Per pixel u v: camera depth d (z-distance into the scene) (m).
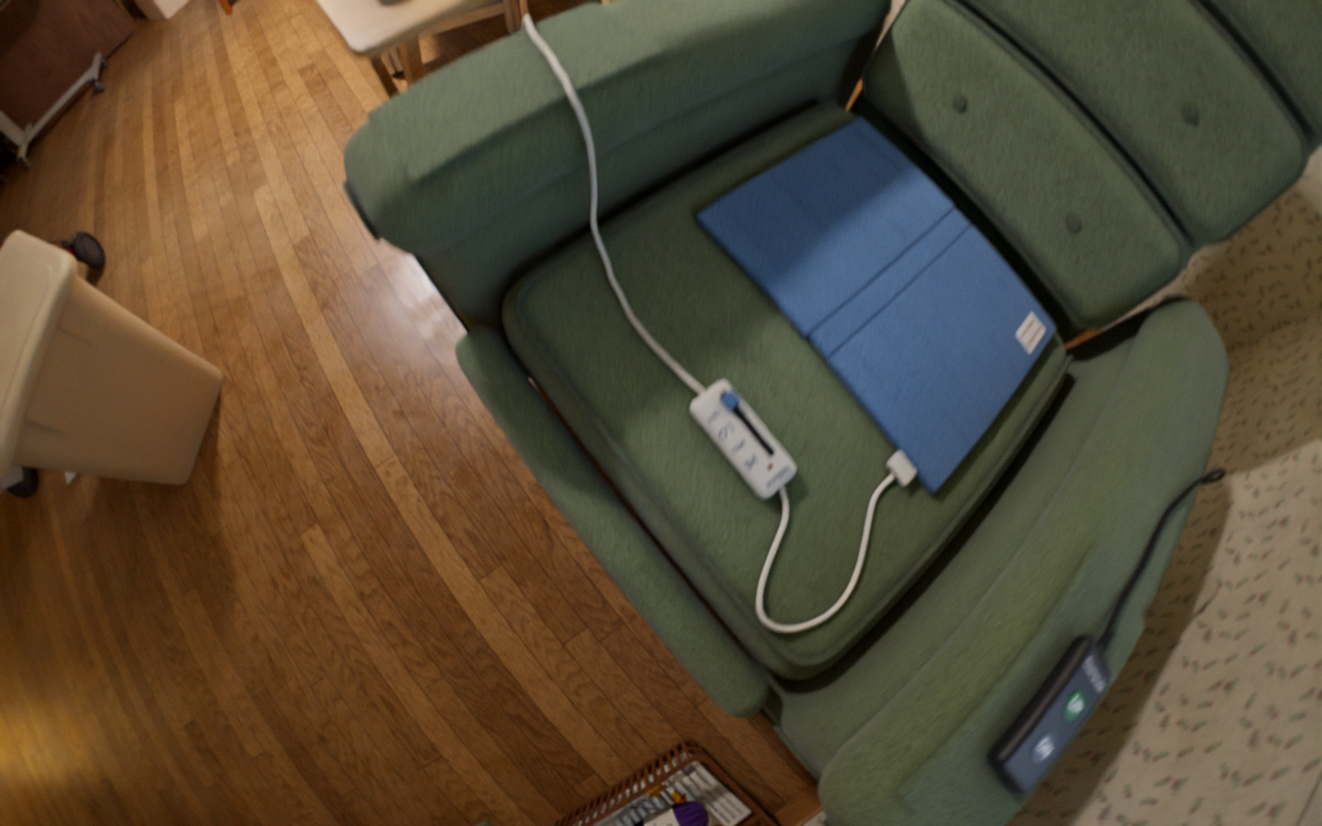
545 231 0.511
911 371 0.466
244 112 1.205
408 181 0.349
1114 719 0.370
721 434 0.435
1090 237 0.422
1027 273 0.556
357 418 0.929
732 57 0.432
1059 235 0.454
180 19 1.471
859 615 0.410
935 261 0.509
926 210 0.529
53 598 0.723
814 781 0.739
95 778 0.570
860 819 0.230
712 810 0.709
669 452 0.449
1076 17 0.306
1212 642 0.308
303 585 0.823
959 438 0.447
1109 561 0.267
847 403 0.467
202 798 0.630
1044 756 0.205
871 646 0.419
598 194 0.517
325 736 0.729
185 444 0.842
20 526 0.766
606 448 0.466
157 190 1.117
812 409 0.464
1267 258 0.460
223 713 0.714
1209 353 0.329
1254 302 0.524
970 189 0.532
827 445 0.454
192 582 0.799
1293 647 0.180
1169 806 0.199
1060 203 0.435
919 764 0.237
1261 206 0.229
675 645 0.439
